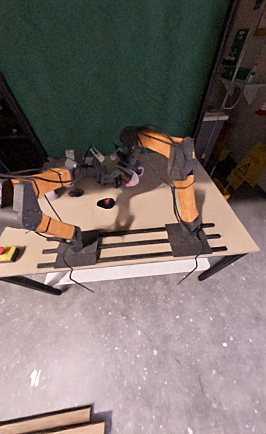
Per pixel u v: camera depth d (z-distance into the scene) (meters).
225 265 0.930
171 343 1.032
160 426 0.811
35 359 0.994
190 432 0.797
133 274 1.123
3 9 0.666
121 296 1.229
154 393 0.887
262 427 0.802
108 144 1.220
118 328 1.092
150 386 0.906
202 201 0.908
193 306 1.172
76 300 1.217
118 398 0.878
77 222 0.822
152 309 1.165
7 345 1.043
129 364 0.969
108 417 0.834
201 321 1.109
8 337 1.072
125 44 0.785
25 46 0.759
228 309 1.154
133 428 0.809
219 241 0.727
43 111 0.992
